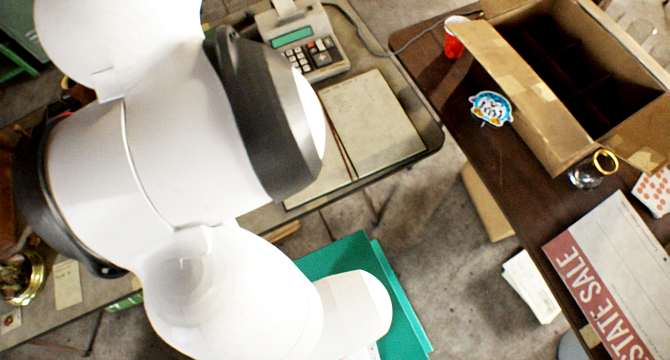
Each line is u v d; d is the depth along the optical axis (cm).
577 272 72.5
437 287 145.6
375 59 102.4
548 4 86.2
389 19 206.2
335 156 89.5
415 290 145.9
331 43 100.9
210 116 19.2
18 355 144.0
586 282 71.4
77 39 17.3
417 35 105.1
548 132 62.7
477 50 71.2
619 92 81.4
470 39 72.8
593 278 71.6
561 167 79.0
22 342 77.0
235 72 19.5
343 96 96.7
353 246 83.8
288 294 25.1
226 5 223.1
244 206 22.3
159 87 19.5
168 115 19.0
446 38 95.3
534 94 68.1
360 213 161.1
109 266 22.0
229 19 114.3
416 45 103.5
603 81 81.9
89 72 19.0
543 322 131.4
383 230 157.2
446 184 163.2
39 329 78.2
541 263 76.4
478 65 92.1
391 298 78.4
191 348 20.3
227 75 19.3
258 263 22.6
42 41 17.8
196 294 20.1
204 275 20.7
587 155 85.7
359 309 42.5
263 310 22.0
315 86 100.2
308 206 86.4
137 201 19.3
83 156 18.6
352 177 86.9
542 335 133.3
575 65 91.5
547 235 78.8
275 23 100.9
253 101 19.3
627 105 80.7
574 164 85.1
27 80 216.2
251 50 20.6
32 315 79.7
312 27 101.9
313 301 31.7
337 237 157.6
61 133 19.5
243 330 20.9
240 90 19.3
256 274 22.0
